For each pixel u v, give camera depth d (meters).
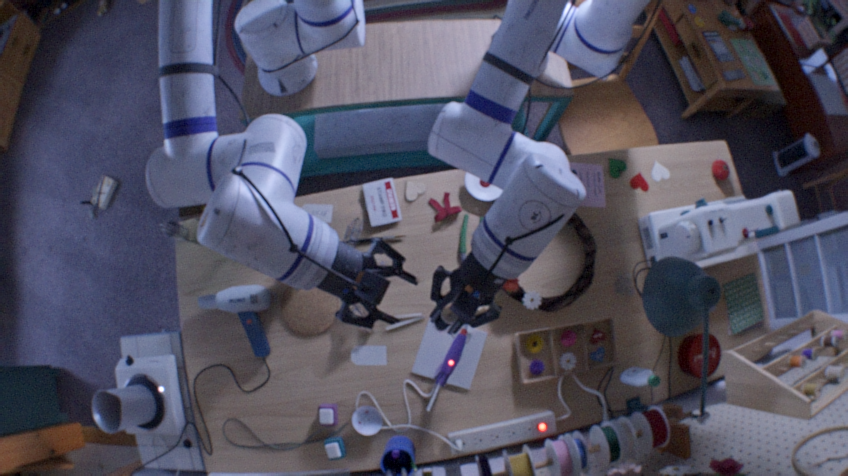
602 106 1.452
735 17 1.606
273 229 0.457
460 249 1.010
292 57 1.065
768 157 1.922
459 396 0.953
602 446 0.586
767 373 0.605
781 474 0.373
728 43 1.559
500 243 0.553
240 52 2.001
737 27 1.540
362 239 1.018
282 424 0.933
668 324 0.601
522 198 0.519
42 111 1.970
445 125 0.625
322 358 0.968
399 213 1.027
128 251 1.780
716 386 0.939
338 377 0.960
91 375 1.644
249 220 0.437
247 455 0.913
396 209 1.029
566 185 0.494
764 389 0.606
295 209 0.496
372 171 1.863
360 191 1.051
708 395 0.895
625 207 1.049
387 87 1.190
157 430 0.895
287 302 0.986
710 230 0.745
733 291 0.989
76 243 1.785
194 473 0.967
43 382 1.470
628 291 0.988
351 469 0.913
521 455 0.598
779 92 1.797
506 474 0.586
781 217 0.750
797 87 1.680
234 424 0.929
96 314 1.711
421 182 1.056
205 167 0.507
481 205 1.046
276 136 0.527
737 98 1.932
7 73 1.771
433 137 0.637
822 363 0.672
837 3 1.874
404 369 0.965
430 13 2.046
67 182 1.858
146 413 0.848
